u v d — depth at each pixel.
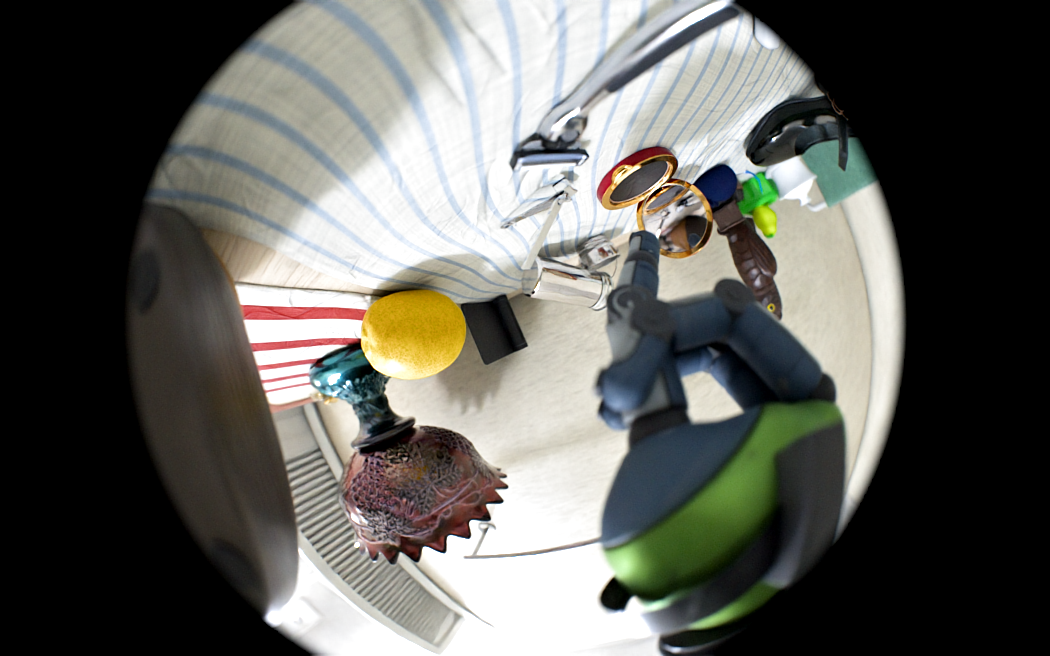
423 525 0.182
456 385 0.457
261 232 0.056
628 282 0.095
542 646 0.387
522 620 0.418
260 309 0.093
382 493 0.186
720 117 0.086
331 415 0.550
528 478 0.425
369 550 0.159
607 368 0.066
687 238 0.176
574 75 0.057
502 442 0.437
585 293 0.256
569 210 0.182
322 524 0.396
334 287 0.130
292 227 0.066
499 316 0.373
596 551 0.385
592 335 0.403
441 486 0.214
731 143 0.123
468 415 0.452
